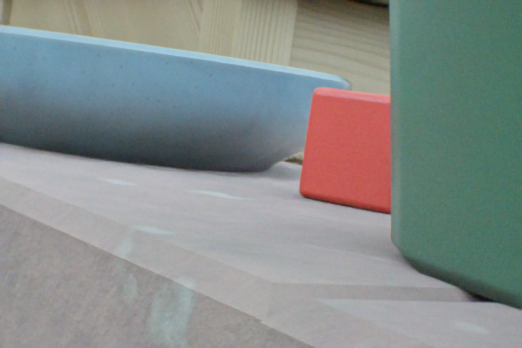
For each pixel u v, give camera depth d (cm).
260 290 21.2
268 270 22.5
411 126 25.3
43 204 30.1
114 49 42.4
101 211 28.5
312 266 23.9
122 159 46.2
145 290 24.3
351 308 19.5
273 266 23.2
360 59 84.7
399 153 26.2
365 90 85.4
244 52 78.2
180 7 86.5
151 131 44.3
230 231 28.0
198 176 44.0
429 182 24.6
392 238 27.7
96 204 29.8
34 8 111.9
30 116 44.5
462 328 19.1
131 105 43.2
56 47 42.6
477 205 22.9
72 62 42.6
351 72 84.5
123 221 27.1
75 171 38.8
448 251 23.9
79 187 33.6
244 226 29.5
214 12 80.0
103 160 45.5
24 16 114.0
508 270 22.0
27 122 45.0
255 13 78.1
